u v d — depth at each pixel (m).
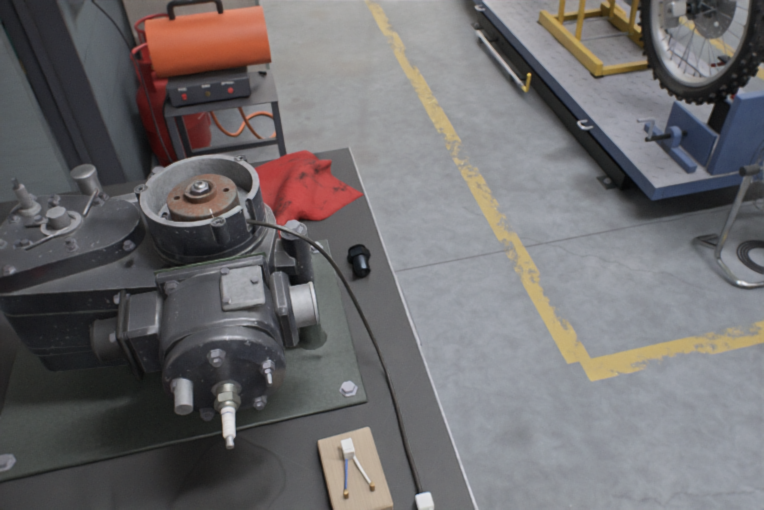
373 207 2.458
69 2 1.902
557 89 2.752
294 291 0.651
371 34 3.615
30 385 0.781
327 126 2.905
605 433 1.708
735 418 1.728
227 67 2.194
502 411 1.770
